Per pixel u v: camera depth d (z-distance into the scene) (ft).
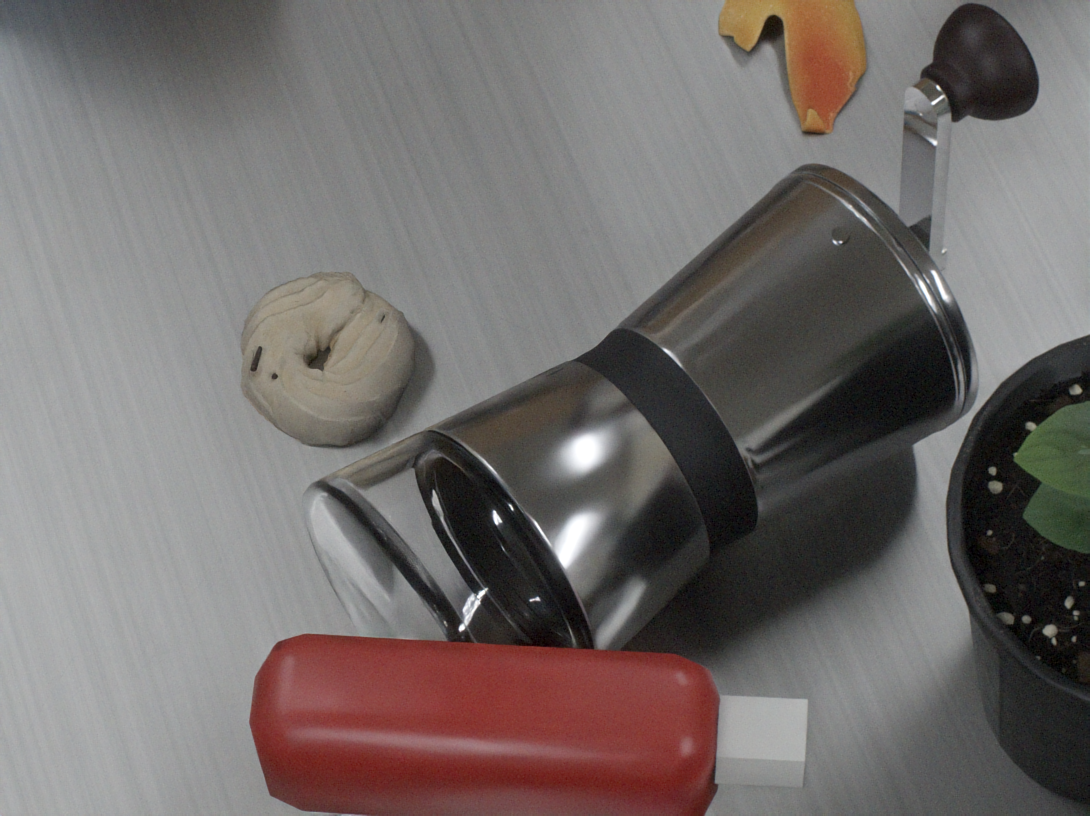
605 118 2.929
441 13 3.006
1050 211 2.833
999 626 2.321
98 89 3.000
